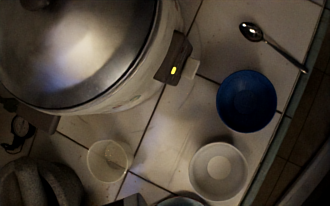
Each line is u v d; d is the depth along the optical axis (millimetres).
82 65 349
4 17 366
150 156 554
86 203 579
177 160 544
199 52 538
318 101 1244
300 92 500
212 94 533
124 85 372
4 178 499
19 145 600
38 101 375
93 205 576
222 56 530
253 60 519
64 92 361
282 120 508
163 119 550
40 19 347
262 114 498
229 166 518
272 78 511
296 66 499
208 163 525
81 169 582
